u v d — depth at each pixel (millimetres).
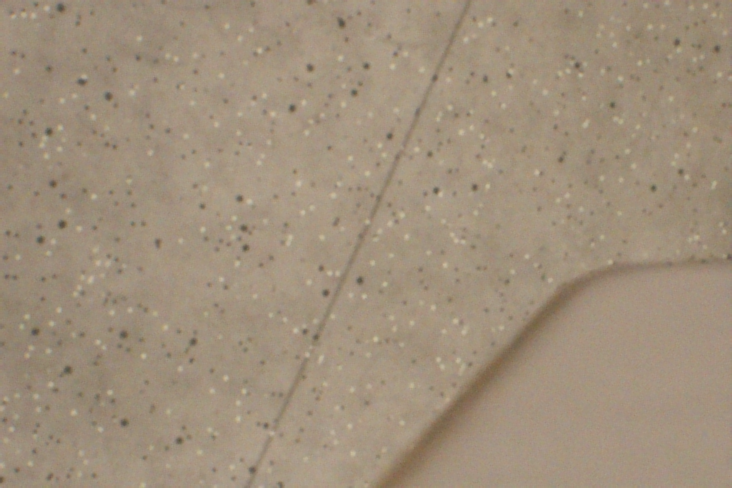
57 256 1119
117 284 1141
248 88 1162
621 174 1318
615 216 1322
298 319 1207
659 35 1315
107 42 1112
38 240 1111
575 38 1279
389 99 1214
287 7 1167
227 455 1198
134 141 1131
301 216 1196
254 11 1156
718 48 1343
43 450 1135
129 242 1140
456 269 1262
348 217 1213
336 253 1213
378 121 1212
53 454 1139
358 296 1227
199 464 1189
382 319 1239
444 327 1265
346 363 1231
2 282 1105
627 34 1301
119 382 1152
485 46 1244
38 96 1097
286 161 1184
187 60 1139
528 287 1294
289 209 1191
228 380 1189
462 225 1258
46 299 1120
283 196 1187
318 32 1180
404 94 1219
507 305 1288
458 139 1245
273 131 1176
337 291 1218
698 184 1355
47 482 1140
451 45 1231
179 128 1144
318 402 1225
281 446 1217
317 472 1234
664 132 1331
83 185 1119
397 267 1238
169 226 1151
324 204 1203
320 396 1225
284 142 1181
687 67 1332
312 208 1199
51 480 1141
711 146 1355
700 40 1334
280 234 1190
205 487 1194
